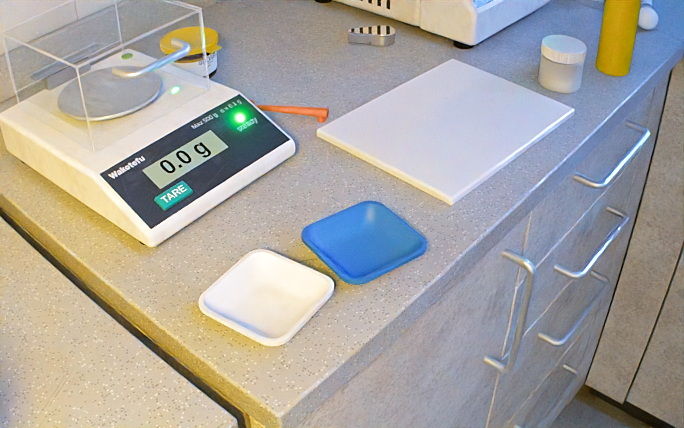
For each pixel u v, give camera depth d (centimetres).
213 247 65.8
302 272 60.5
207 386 57.6
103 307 66.1
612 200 106.9
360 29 97.5
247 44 98.7
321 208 70.0
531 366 108.8
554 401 135.9
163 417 51.2
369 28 97.7
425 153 75.1
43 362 55.0
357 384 63.7
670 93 109.5
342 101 85.7
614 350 143.7
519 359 101.5
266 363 55.2
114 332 57.7
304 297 60.3
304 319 56.0
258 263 62.1
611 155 96.9
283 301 60.3
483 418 100.3
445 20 94.6
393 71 91.5
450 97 84.2
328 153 77.2
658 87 104.7
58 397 52.3
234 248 65.7
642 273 130.2
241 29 102.8
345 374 56.4
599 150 91.4
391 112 81.6
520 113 81.3
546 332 107.1
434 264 63.6
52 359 55.3
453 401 86.3
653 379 139.6
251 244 66.1
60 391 52.8
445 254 64.5
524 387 111.2
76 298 60.8
